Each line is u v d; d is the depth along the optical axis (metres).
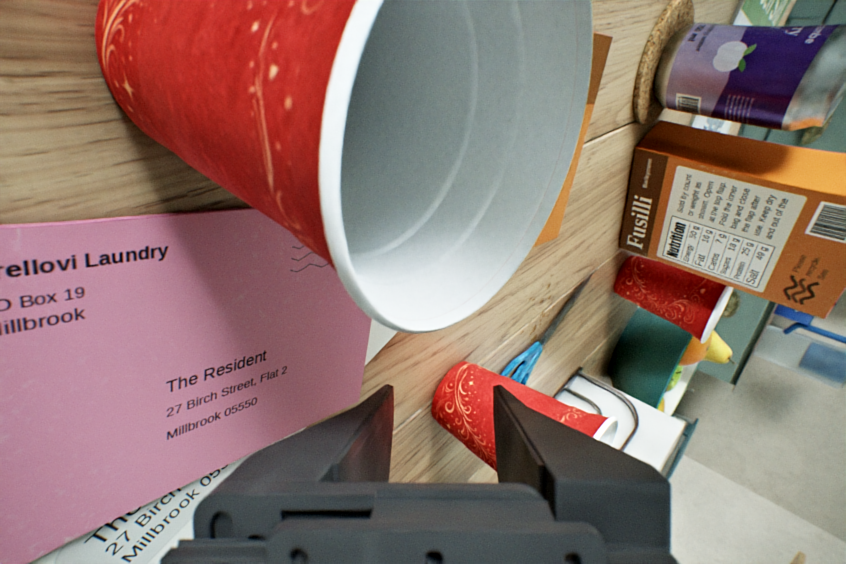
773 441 2.274
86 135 0.147
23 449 0.164
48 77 0.137
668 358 0.664
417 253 0.133
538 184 0.135
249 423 0.233
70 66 0.139
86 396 0.172
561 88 0.126
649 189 0.508
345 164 0.157
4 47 0.130
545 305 0.478
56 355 0.160
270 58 0.086
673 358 0.658
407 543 0.078
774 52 0.388
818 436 2.154
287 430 0.255
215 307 0.197
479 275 0.130
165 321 0.183
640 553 0.084
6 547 0.174
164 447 0.203
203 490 0.231
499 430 0.154
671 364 0.658
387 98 0.152
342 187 0.152
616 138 0.451
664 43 0.433
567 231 0.448
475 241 0.135
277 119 0.086
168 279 0.178
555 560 0.077
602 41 0.358
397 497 0.092
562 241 0.449
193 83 0.105
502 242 0.134
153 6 0.117
